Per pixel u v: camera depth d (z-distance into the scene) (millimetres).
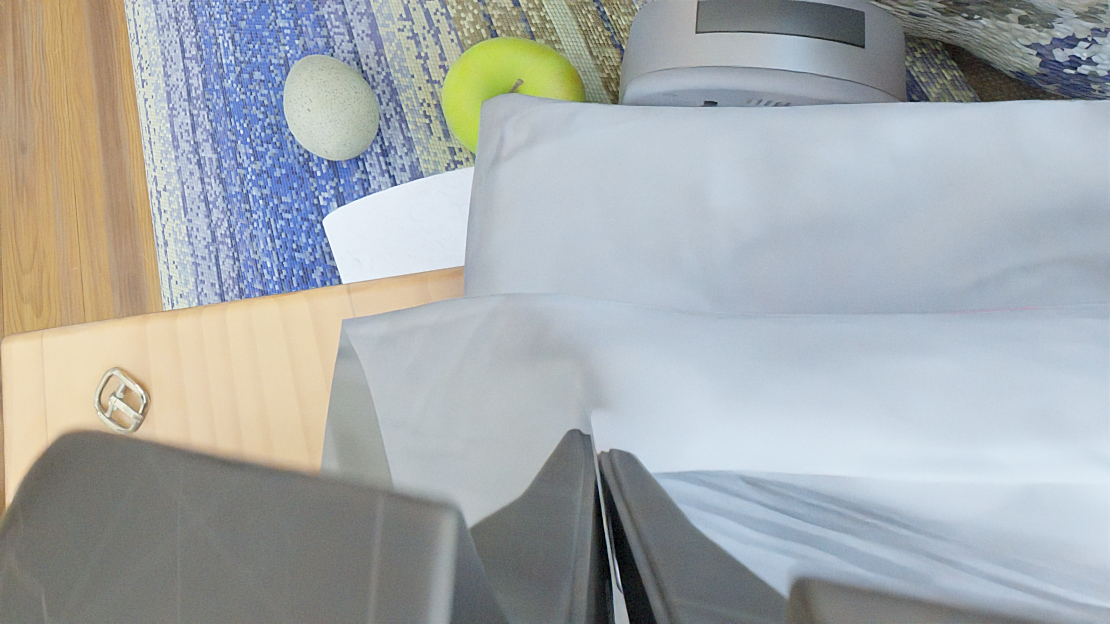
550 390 121
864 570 126
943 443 91
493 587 60
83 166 1187
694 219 190
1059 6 300
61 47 1303
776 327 116
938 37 353
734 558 67
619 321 120
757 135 192
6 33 1383
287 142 518
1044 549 91
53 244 1161
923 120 175
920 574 121
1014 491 88
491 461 133
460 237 352
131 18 649
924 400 95
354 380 200
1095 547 88
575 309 127
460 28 486
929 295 167
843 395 98
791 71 303
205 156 556
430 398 148
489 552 67
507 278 207
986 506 89
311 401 248
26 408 299
